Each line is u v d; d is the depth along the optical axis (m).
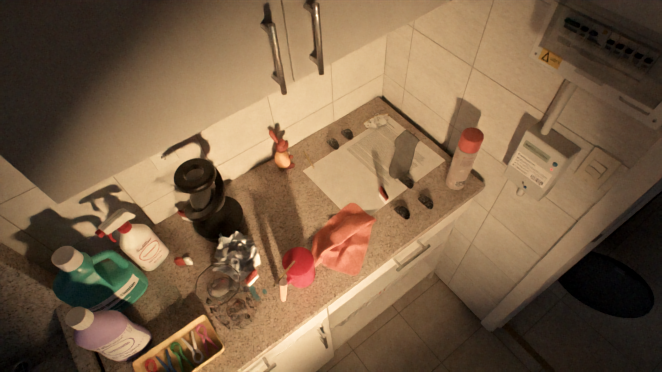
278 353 1.236
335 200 1.336
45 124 0.591
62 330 1.253
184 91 0.696
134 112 0.664
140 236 1.104
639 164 0.900
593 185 1.032
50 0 0.496
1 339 1.122
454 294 2.063
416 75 1.382
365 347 1.933
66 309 1.162
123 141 0.688
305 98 1.351
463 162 1.219
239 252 1.218
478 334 1.949
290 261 1.088
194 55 0.662
